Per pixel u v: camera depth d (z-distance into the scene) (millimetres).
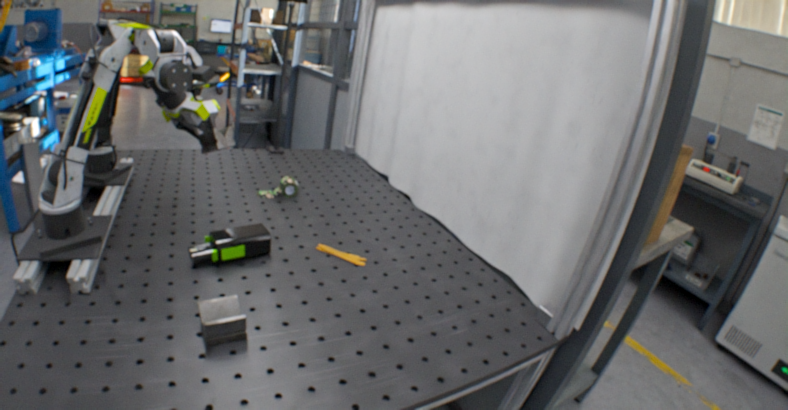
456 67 1055
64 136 602
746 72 1825
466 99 1028
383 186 1349
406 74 1270
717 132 2076
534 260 810
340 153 1645
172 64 630
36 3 5764
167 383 442
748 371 1391
